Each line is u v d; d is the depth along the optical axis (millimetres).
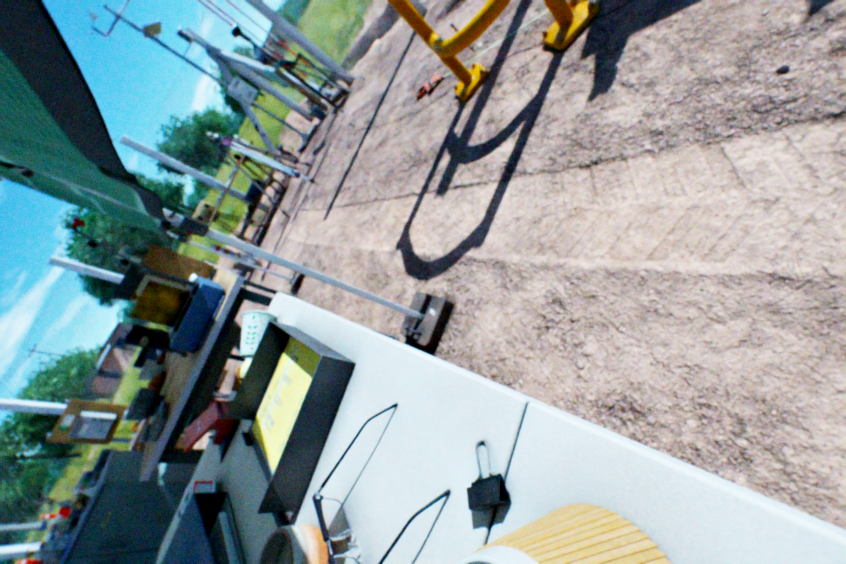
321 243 3274
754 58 979
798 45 908
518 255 1354
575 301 1098
